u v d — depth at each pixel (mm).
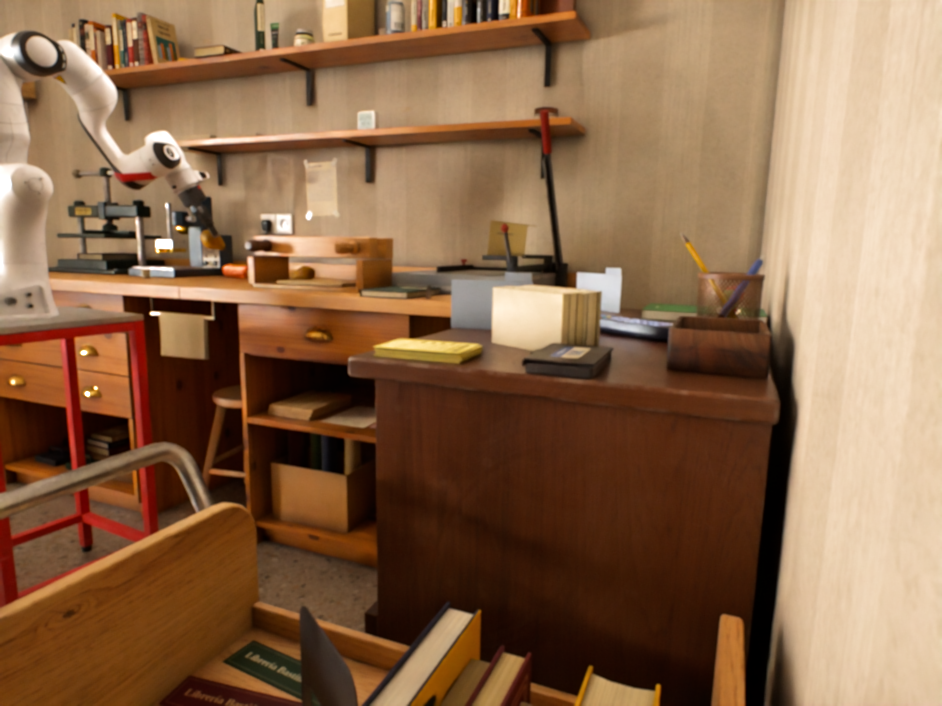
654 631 634
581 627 665
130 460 670
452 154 2306
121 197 2990
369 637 706
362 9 2244
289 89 2536
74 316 1675
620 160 2080
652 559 624
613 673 659
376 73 2376
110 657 589
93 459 2615
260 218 2690
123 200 2988
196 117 2742
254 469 2107
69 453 2687
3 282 1571
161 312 2091
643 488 616
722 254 2002
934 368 195
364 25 2264
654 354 769
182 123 2777
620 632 649
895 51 292
